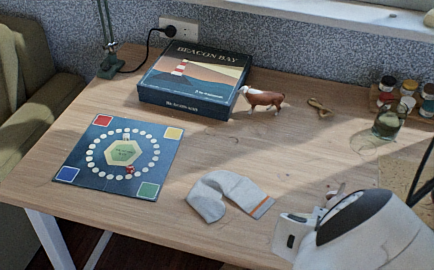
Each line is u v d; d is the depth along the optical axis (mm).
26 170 916
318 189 919
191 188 902
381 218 434
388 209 439
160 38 1337
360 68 1217
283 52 1249
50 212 854
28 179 897
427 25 1062
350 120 1110
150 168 935
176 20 1242
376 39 1142
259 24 1206
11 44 1253
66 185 890
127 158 955
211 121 1076
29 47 1302
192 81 1107
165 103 1100
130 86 1174
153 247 1609
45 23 1421
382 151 1024
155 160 954
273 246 602
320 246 471
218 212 852
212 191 895
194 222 835
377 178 954
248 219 848
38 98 1343
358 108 1153
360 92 1212
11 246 1233
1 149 1161
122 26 1343
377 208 439
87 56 1475
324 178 945
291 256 585
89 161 941
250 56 1220
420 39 1051
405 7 1134
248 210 861
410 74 1188
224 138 1030
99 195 874
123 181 902
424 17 1074
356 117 1122
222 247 795
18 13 1423
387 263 432
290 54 1247
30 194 866
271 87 1207
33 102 1326
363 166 981
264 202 879
